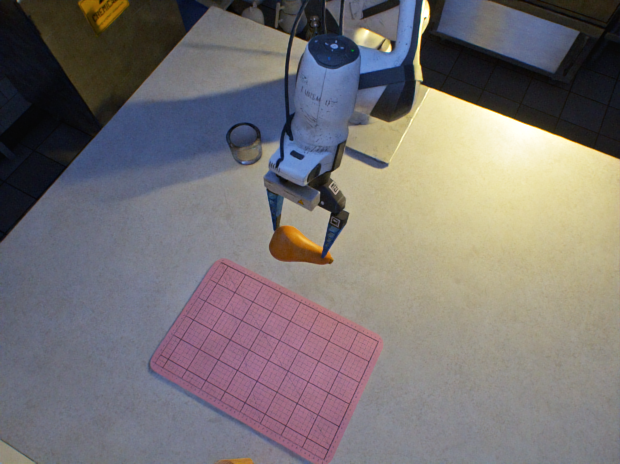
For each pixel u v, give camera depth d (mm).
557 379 1020
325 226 1179
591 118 2349
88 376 1021
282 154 670
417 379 1019
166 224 1181
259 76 1394
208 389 1008
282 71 1403
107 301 1095
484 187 1229
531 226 1180
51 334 1061
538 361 1036
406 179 1239
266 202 1209
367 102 699
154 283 1114
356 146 1270
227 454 955
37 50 1675
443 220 1187
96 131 2084
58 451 957
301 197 693
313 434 969
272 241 847
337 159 696
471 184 1233
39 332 1063
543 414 989
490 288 1109
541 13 2059
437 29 2386
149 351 1045
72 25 1664
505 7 2123
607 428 977
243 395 1002
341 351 1043
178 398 1002
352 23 1043
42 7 1534
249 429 976
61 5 1592
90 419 984
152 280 1117
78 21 1679
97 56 1824
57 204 1206
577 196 1217
